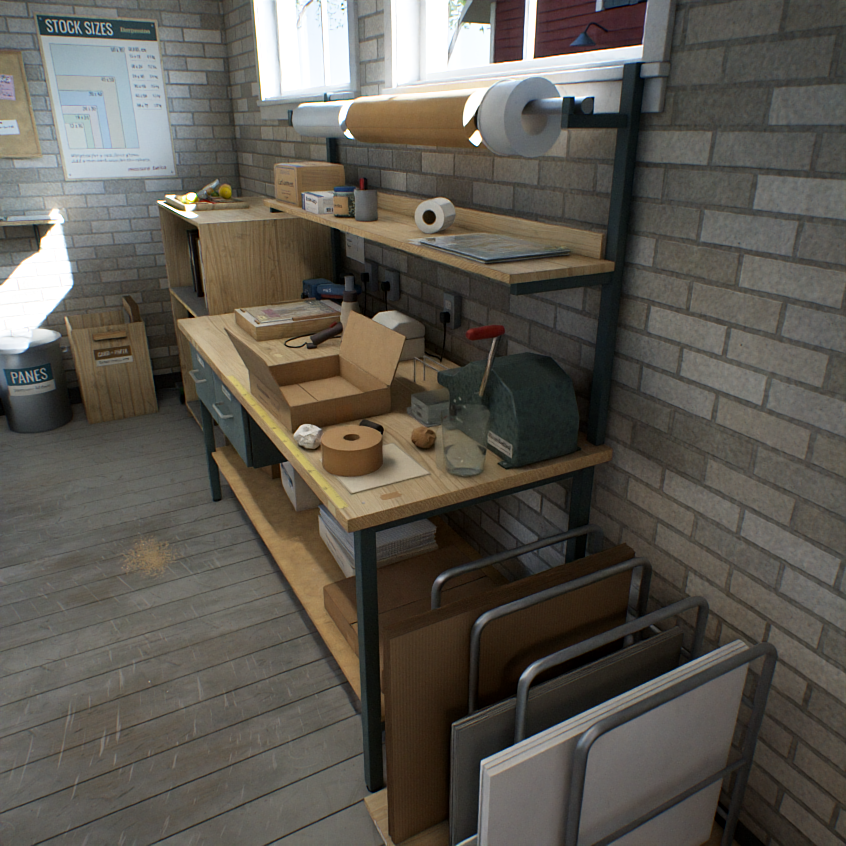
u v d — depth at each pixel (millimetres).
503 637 1609
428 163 2407
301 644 2430
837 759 1426
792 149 1271
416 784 1641
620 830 1396
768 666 1447
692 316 1537
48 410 4083
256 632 2488
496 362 1789
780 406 1388
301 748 2026
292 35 3746
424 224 2075
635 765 1404
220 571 2827
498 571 2384
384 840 1704
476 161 2152
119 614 2581
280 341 2734
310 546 2526
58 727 2099
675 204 1522
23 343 3903
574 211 1807
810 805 1506
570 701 1515
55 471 3643
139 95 4101
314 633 2483
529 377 1731
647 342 1668
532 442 1710
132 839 1771
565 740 1254
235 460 3173
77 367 4071
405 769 1603
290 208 2713
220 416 2472
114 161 4155
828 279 1257
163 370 4718
